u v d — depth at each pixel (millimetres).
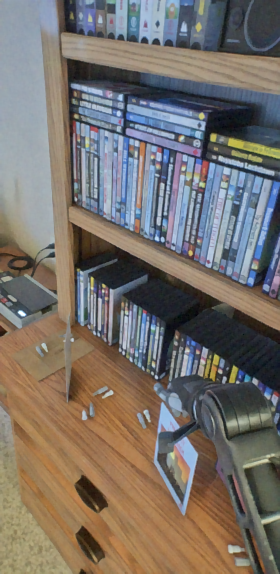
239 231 683
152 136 746
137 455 828
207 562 677
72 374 1005
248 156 626
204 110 667
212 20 609
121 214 877
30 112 1420
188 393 546
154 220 813
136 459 820
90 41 735
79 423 883
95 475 792
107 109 801
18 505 1457
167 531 710
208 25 607
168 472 758
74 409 914
